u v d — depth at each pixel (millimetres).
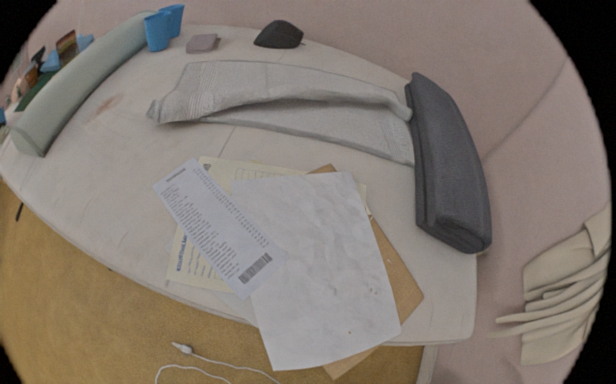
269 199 248
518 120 519
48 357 351
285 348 196
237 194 241
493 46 339
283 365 196
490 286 606
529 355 249
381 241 257
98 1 280
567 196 277
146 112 271
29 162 176
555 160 335
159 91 294
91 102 259
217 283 203
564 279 216
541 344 220
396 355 796
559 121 272
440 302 245
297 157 286
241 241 221
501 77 422
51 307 494
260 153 277
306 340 197
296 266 223
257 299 204
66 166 203
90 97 263
